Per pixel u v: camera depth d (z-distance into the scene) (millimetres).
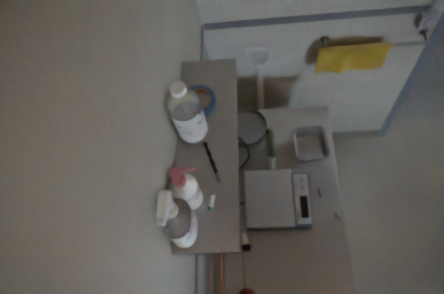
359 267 2467
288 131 1927
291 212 1651
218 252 997
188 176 970
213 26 1813
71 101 516
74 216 508
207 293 1577
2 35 382
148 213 832
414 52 1999
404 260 2456
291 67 2104
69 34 520
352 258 2495
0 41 379
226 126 1151
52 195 457
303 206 1683
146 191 826
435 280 2388
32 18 435
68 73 511
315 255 1660
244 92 2318
